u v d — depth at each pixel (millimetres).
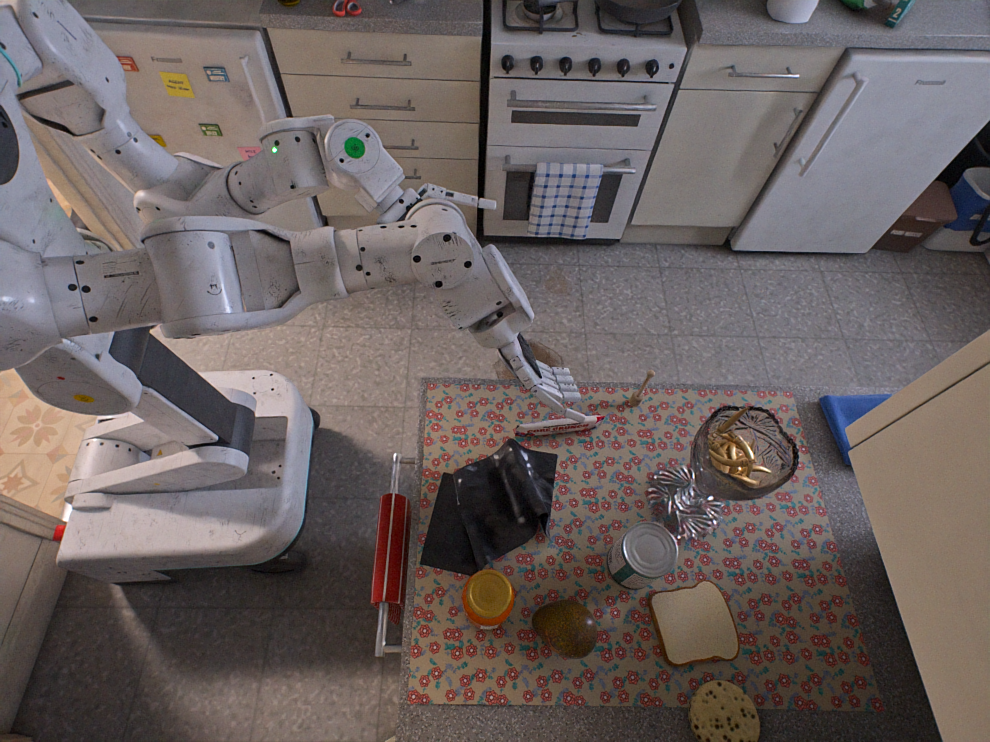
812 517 931
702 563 890
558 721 785
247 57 1639
